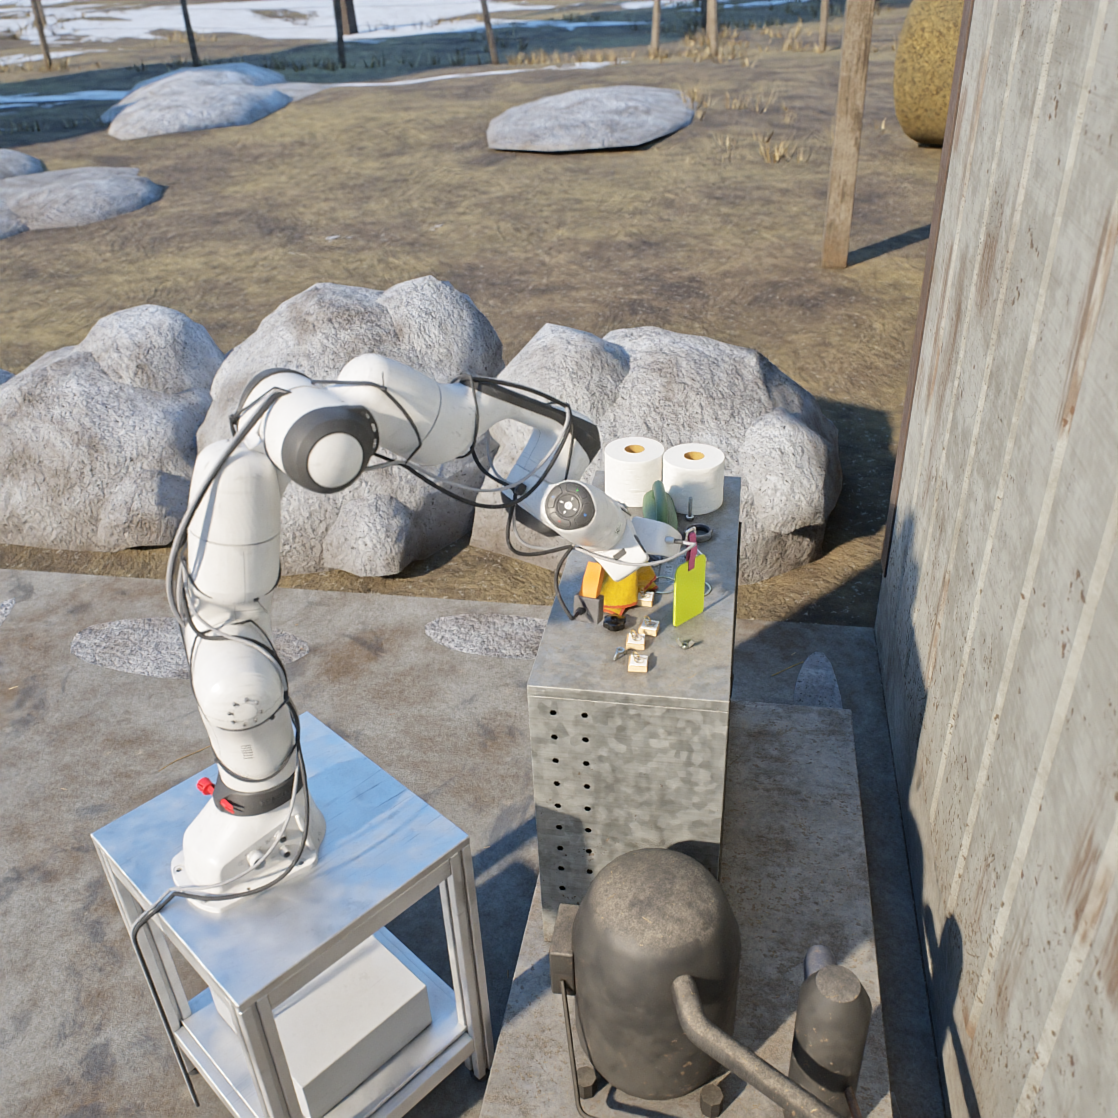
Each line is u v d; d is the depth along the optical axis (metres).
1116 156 1.181
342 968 1.731
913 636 2.289
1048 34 1.493
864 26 5.389
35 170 9.293
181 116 10.820
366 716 2.684
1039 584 1.379
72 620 3.125
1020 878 1.383
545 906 1.844
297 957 1.348
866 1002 1.409
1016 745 1.440
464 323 3.565
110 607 3.179
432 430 1.310
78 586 3.292
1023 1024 1.332
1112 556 1.118
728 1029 1.587
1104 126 1.228
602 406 3.218
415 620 3.055
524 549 3.332
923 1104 1.749
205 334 3.897
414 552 3.284
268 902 1.428
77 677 2.877
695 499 2.004
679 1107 1.618
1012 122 1.674
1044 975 1.261
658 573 1.843
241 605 1.339
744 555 3.121
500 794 2.421
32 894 2.215
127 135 10.519
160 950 1.681
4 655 2.981
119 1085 1.833
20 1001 1.989
